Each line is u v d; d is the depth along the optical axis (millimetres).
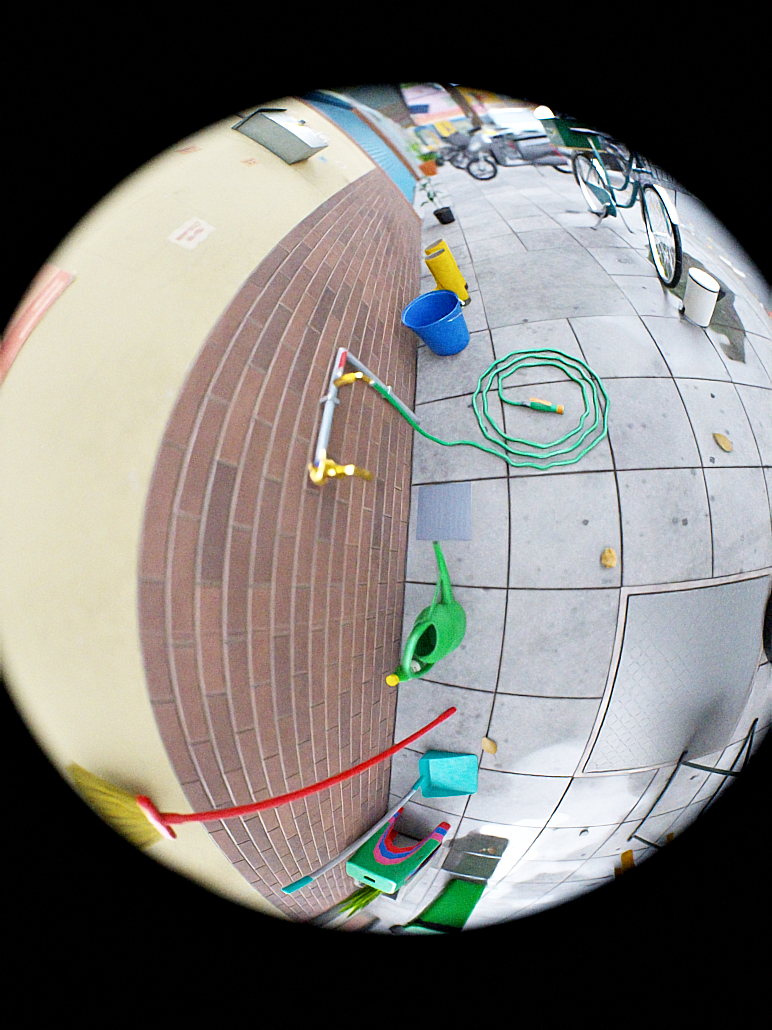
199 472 406
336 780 395
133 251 146
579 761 511
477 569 913
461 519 977
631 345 705
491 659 809
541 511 840
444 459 1067
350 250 771
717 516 469
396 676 791
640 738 417
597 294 794
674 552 558
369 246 896
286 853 263
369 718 779
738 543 392
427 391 1180
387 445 982
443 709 839
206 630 387
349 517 784
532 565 819
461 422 1061
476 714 773
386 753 530
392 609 959
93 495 225
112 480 256
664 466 618
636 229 573
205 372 396
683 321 531
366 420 873
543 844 348
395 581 988
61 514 170
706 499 505
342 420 768
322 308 672
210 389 412
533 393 922
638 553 634
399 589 1010
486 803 601
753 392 320
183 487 377
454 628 779
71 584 174
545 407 860
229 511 463
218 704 362
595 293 800
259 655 479
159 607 314
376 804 720
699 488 526
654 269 578
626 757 411
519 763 623
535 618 772
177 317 310
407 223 1375
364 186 824
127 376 254
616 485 716
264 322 502
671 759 276
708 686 323
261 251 434
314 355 663
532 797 526
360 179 779
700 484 525
